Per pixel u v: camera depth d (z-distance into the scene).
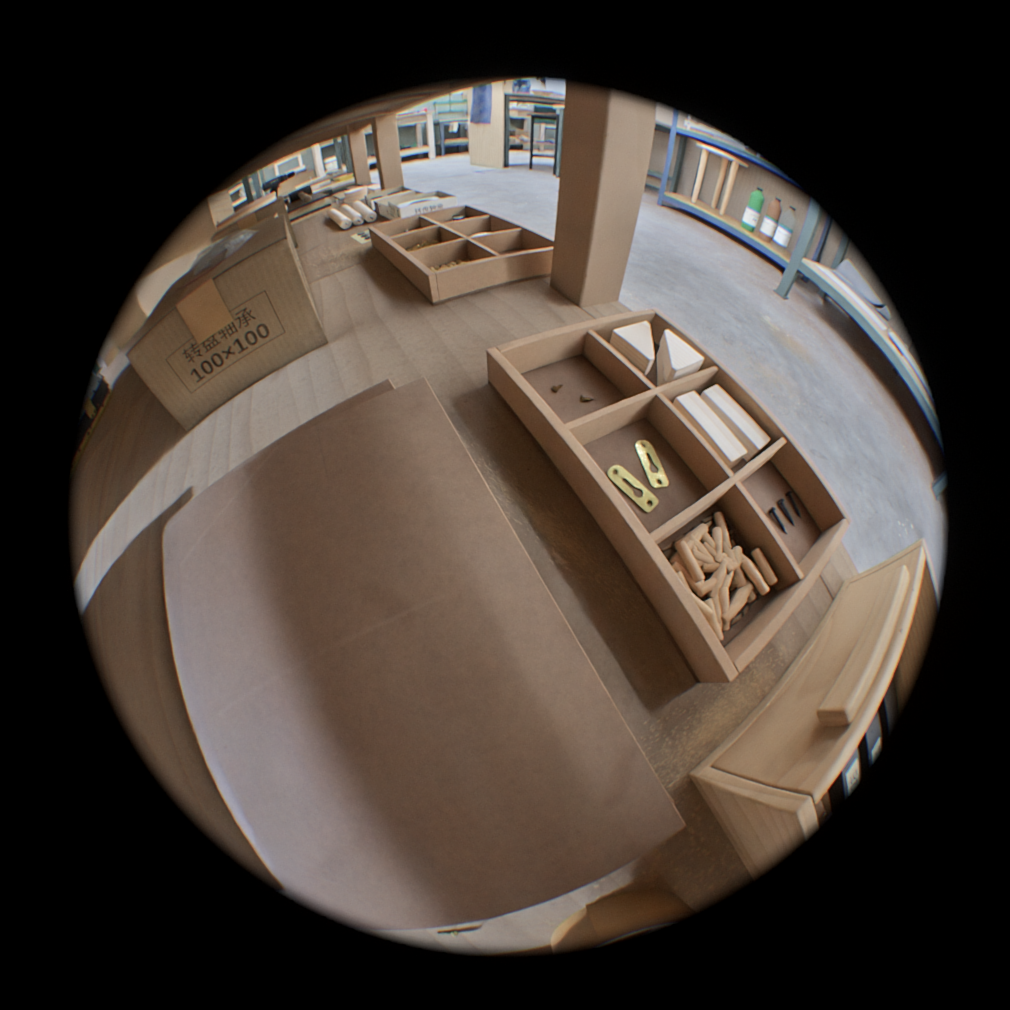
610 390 0.291
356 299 0.383
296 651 0.167
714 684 0.187
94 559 0.208
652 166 1.277
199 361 0.240
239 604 0.176
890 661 0.084
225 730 0.138
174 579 0.183
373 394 0.256
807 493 0.233
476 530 0.202
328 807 0.126
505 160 1.622
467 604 0.183
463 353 0.318
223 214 0.570
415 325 0.344
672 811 0.127
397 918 0.089
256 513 0.205
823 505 0.219
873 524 0.404
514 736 0.152
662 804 0.130
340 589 0.184
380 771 0.140
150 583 0.206
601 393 0.288
